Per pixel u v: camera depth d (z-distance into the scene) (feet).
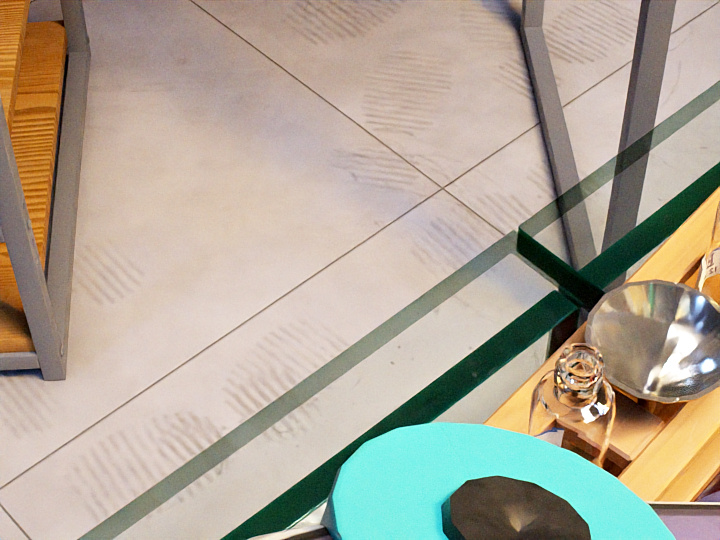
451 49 5.932
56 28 5.715
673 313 1.196
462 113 5.685
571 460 0.187
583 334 1.207
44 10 6.121
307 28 6.020
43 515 4.508
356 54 5.912
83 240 5.262
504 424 1.149
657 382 1.206
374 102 5.726
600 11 6.098
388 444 0.180
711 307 1.180
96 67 5.875
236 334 4.982
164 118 5.674
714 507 0.194
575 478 0.184
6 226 4.271
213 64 5.878
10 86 4.567
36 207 5.080
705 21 6.065
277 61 5.887
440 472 0.178
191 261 5.195
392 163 5.508
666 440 1.138
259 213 5.345
